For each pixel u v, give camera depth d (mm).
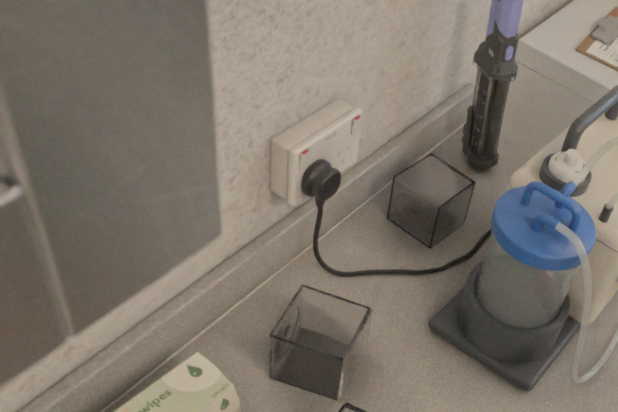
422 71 996
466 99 1145
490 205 1078
